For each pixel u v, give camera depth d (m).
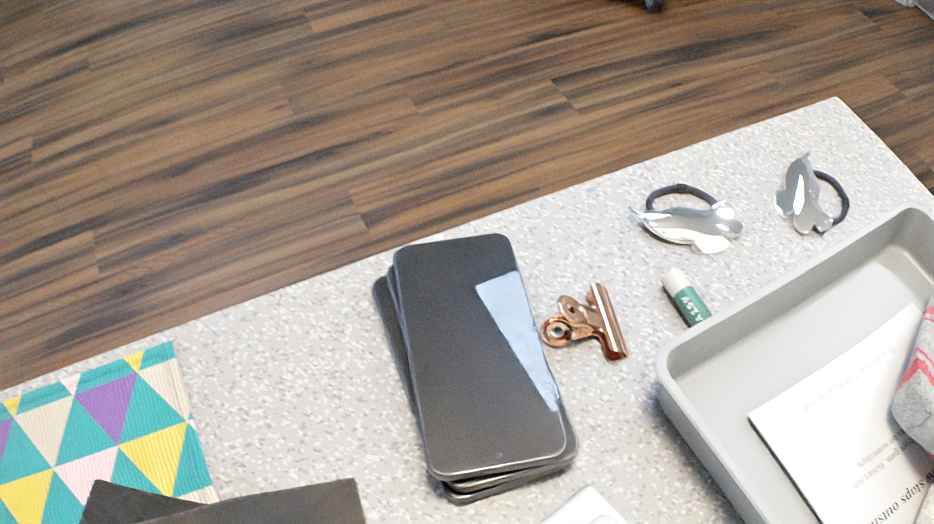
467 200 1.714
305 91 1.969
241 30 2.161
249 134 1.875
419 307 0.428
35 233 1.701
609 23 2.126
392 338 0.436
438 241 0.458
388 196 1.729
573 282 0.467
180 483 0.387
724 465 0.349
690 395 0.413
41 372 1.462
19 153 1.884
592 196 0.510
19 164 1.857
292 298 0.466
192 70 2.053
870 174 0.519
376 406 0.419
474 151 1.809
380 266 0.479
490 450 0.370
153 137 1.887
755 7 2.193
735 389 0.414
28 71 2.121
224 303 1.561
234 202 1.734
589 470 0.392
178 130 1.898
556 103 1.909
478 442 0.374
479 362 0.403
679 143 1.813
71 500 0.379
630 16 2.149
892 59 2.050
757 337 0.434
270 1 2.251
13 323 1.540
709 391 0.414
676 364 0.406
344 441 0.407
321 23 2.161
